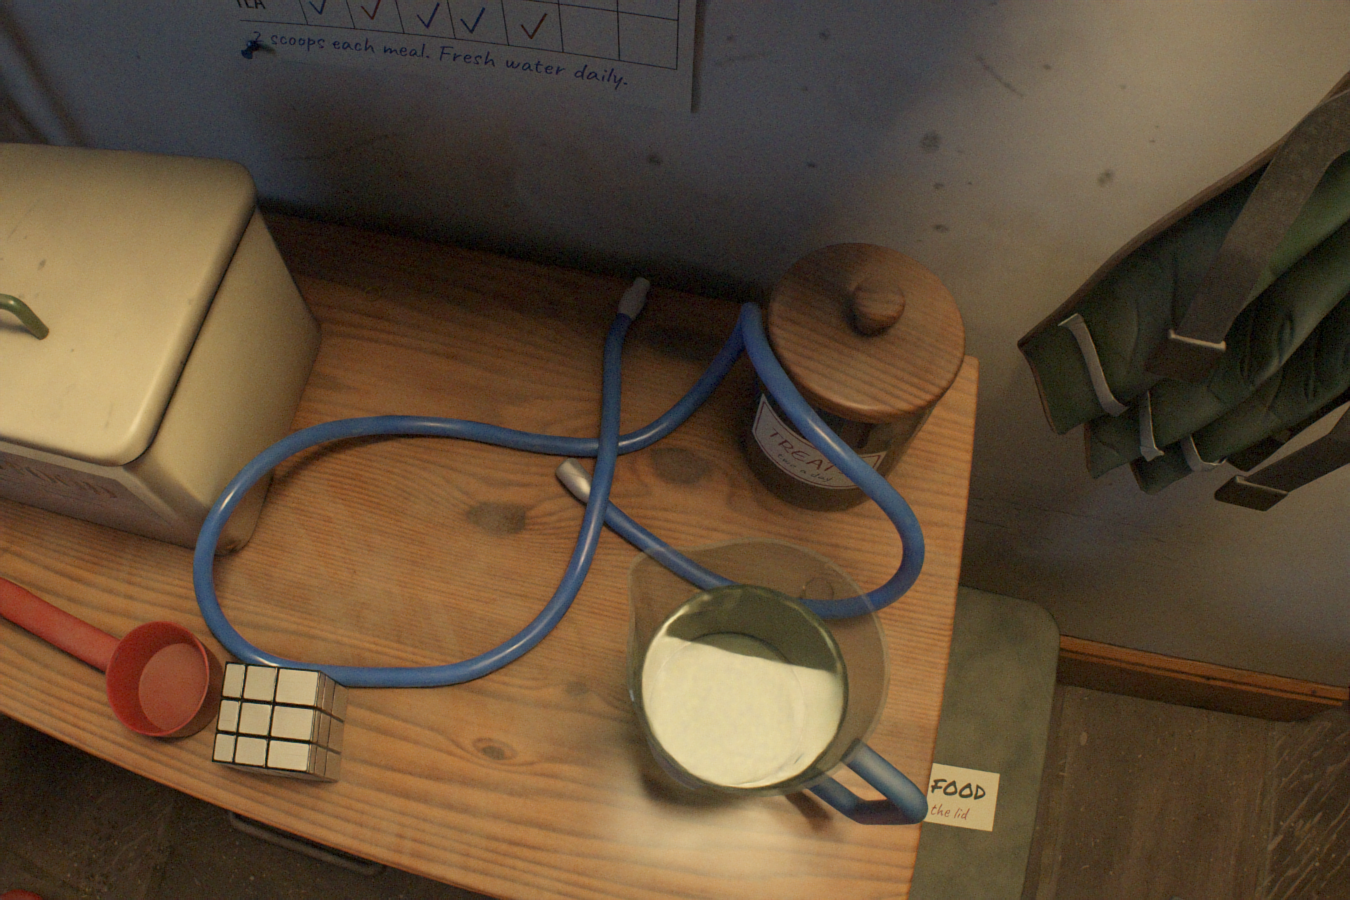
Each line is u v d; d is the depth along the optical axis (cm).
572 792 51.9
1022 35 42.5
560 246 69.2
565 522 59.0
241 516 55.9
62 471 47.5
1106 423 61.4
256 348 54.3
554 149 59.5
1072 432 74.2
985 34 43.1
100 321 45.0
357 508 59.2
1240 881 119.8
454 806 51.5
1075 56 42.5
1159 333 48.7
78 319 45.1
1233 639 107.5
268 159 67.3
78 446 42.1
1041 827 125.3
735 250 64.6
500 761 52.6
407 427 59.7
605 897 49.4
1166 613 104.7
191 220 47.7
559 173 61.6
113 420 42.6
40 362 44.0
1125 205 50.5
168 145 68.3
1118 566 95.8
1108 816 125.5
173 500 48.9
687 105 52.8
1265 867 120.6
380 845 50.4
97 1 54.4
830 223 59.5
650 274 69.7
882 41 45.4
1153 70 41.6
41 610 52.2
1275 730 130.1
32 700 53.1
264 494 58.7
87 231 47.6
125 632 55.3
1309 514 75.2
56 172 49.6
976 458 82.4
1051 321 55.6
